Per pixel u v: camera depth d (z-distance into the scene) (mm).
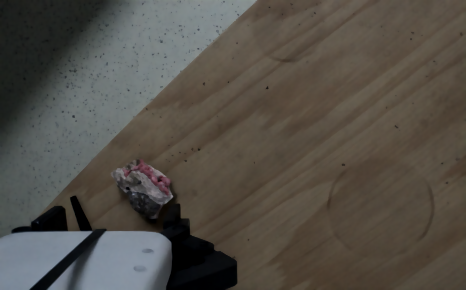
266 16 304
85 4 1173
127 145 351
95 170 364
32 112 1276
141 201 326
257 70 311
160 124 340
